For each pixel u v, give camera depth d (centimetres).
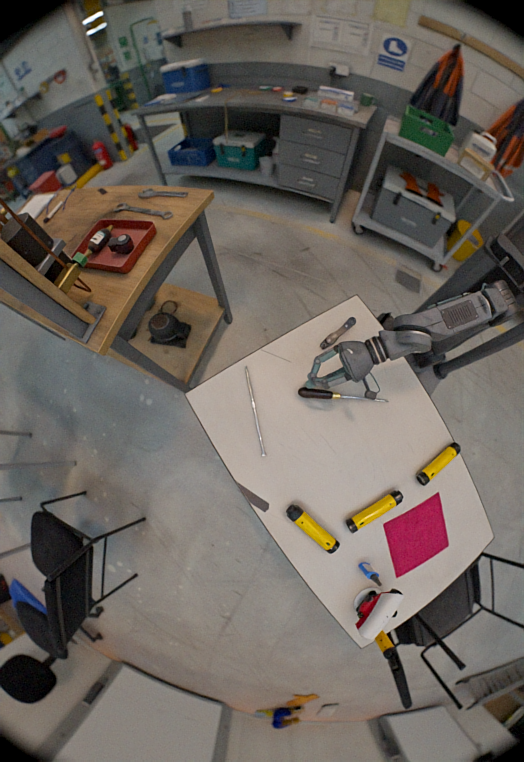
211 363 142.6
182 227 57.7
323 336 67.2
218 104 87.5
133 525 111.1
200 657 101.0
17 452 129.8
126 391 139.5
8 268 24.2
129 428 134.8
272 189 176.6
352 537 55.8
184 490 127.6
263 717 81.1
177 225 57.1
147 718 49.5
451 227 159.8
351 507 57.6
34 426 134.3
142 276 53.5
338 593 52.2
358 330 67.6
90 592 70.8
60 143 132.6
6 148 103.3
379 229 147.2
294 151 115.9
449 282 69.6
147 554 118.7
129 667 89.4
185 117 134.4
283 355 66.0
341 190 133.6
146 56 158.9
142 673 89.2
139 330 124.5
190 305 127.1
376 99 80.6
